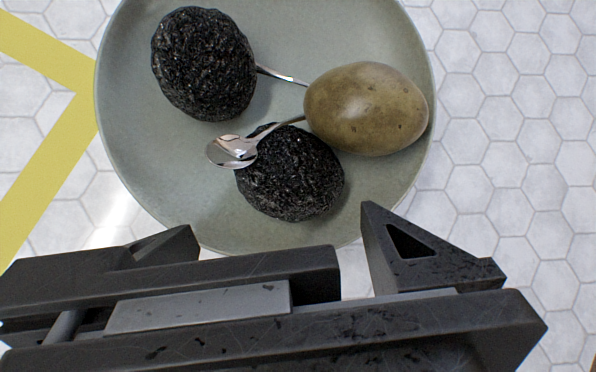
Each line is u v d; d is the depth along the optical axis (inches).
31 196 10.21
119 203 10.51
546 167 12.59
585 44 13.58
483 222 11.97
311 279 2.62
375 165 10.02
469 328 1.99
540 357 11.56
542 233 12.20
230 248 8.39
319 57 10.85
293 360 2.09
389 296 2.59
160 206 8.45
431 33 12.75
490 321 2.01
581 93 13.23
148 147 9.12
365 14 10.26
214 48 8.65
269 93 10.77
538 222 12.24
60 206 10.29
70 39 11.01
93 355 2.16
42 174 10.34
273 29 10.66
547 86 13.08
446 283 3.36
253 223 9.32
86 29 11.12
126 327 2.42
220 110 9.09
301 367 2.06
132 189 8.01
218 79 8.80
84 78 10.88
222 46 8.75
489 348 2.16
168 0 9.40
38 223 10.14
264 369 2.07
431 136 9.07
